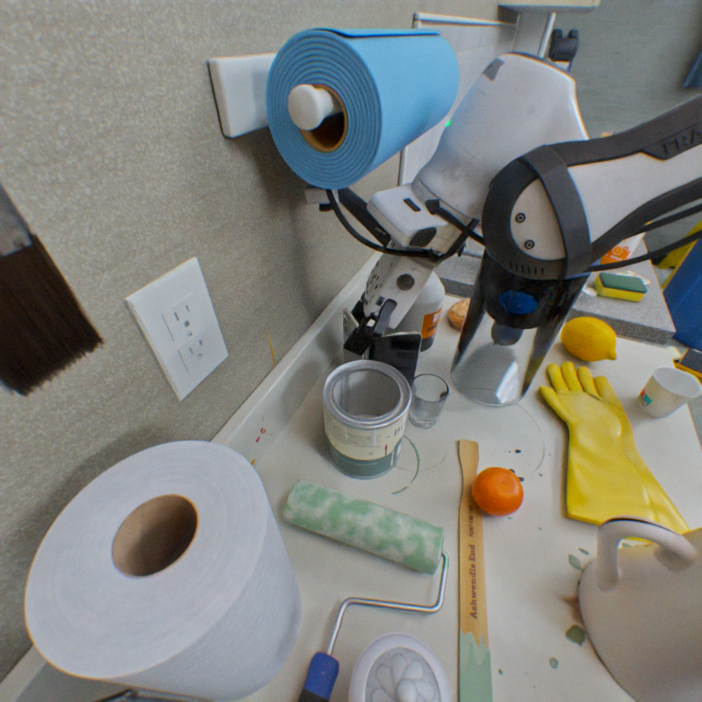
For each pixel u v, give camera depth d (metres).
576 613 0.370
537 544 0.419
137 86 0.220
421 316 0.571
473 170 0.336
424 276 0.411
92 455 0.266
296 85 0.272
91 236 0.221
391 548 0.375
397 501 0.452
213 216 0.307
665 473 0.490
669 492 0.470
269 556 0.216
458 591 0.382
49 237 0.201
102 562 0.191
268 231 0.385
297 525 0.408
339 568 0.395
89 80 0.196
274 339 0.465
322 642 0.348
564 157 0.244
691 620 0.270
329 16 0.374
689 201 0.236
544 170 0.244
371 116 0.265
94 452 0.267
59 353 0.158
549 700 0.322
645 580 0.311
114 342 0.256
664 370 0.561
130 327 0.264
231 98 0.274
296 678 0.328
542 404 0.575
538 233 0.260
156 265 0.269
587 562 0.406
